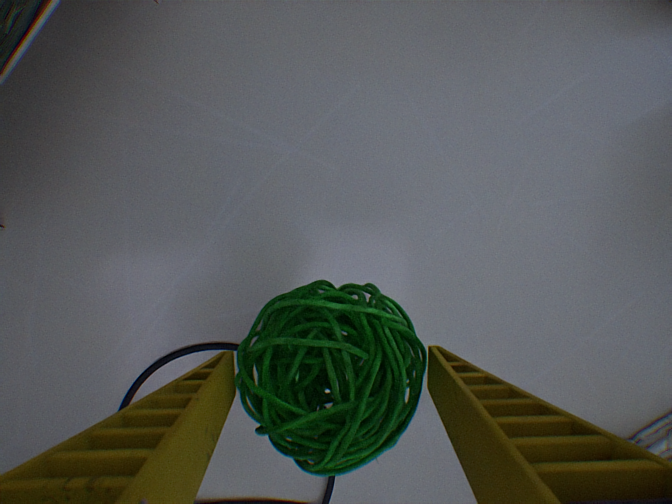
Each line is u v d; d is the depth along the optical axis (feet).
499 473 0.292
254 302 1.107
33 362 1.024
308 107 1.080
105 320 1.044
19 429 1.034
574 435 0.317
